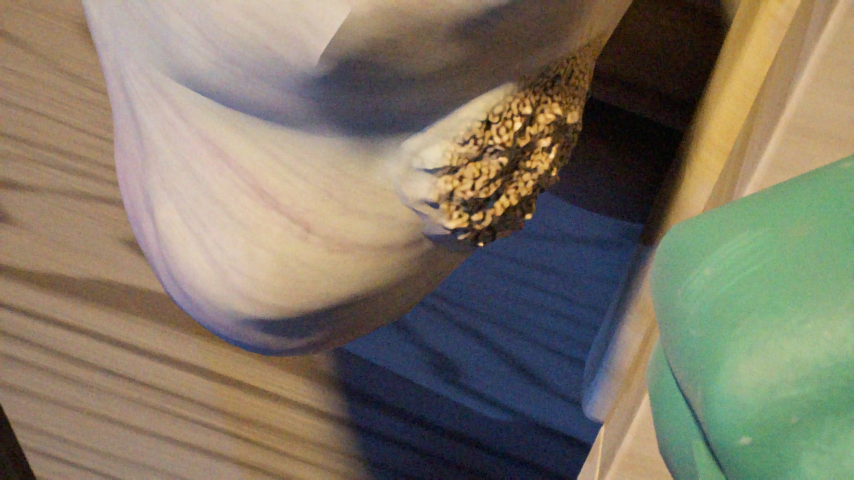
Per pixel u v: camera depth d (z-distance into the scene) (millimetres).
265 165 144
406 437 250
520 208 155
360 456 255
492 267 221
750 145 151
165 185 148
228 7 131
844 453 73
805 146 143
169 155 146
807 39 139
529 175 151
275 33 130
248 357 243
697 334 76
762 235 77
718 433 74
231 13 131
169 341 244
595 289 220
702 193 183
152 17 137
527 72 144
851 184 77
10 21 205
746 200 80
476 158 146
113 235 229
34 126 217
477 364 235
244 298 148
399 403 245
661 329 80
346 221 147
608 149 205
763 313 74
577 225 212
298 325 154
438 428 247
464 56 136
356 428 251
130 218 160
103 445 265
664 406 81
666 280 80
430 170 146
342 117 139
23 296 242
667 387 81
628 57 192
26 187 226
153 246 155
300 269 148
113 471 270
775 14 165
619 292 206
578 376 233
